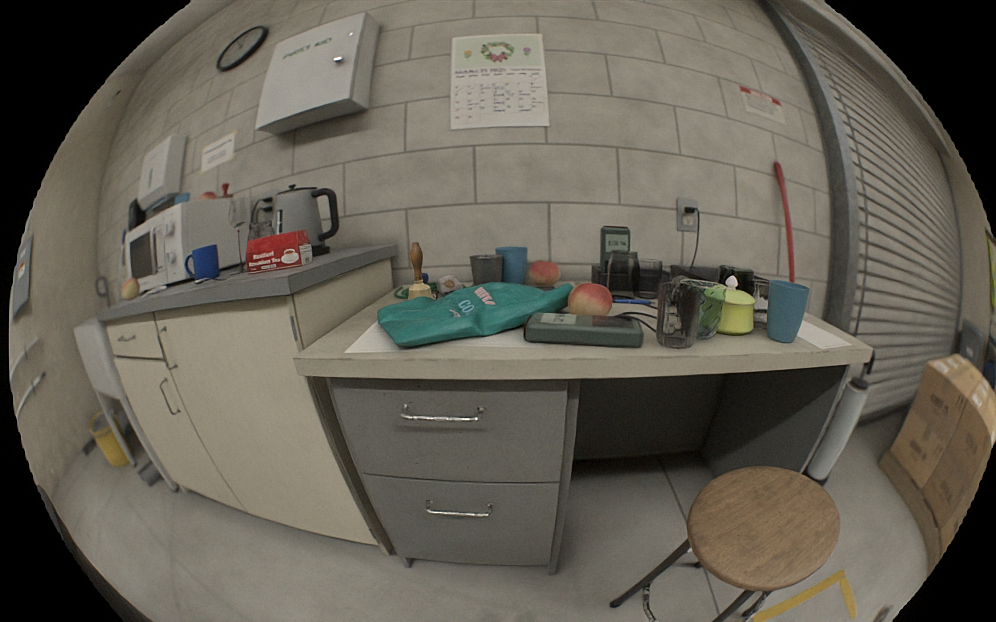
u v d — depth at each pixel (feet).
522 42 2.472
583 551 2.922
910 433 2.191
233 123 2.746
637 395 3.901
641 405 3.951
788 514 1.320
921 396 2.085
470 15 2.288
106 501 1.827
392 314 2.240
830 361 1.573
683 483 3.731
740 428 3.307
